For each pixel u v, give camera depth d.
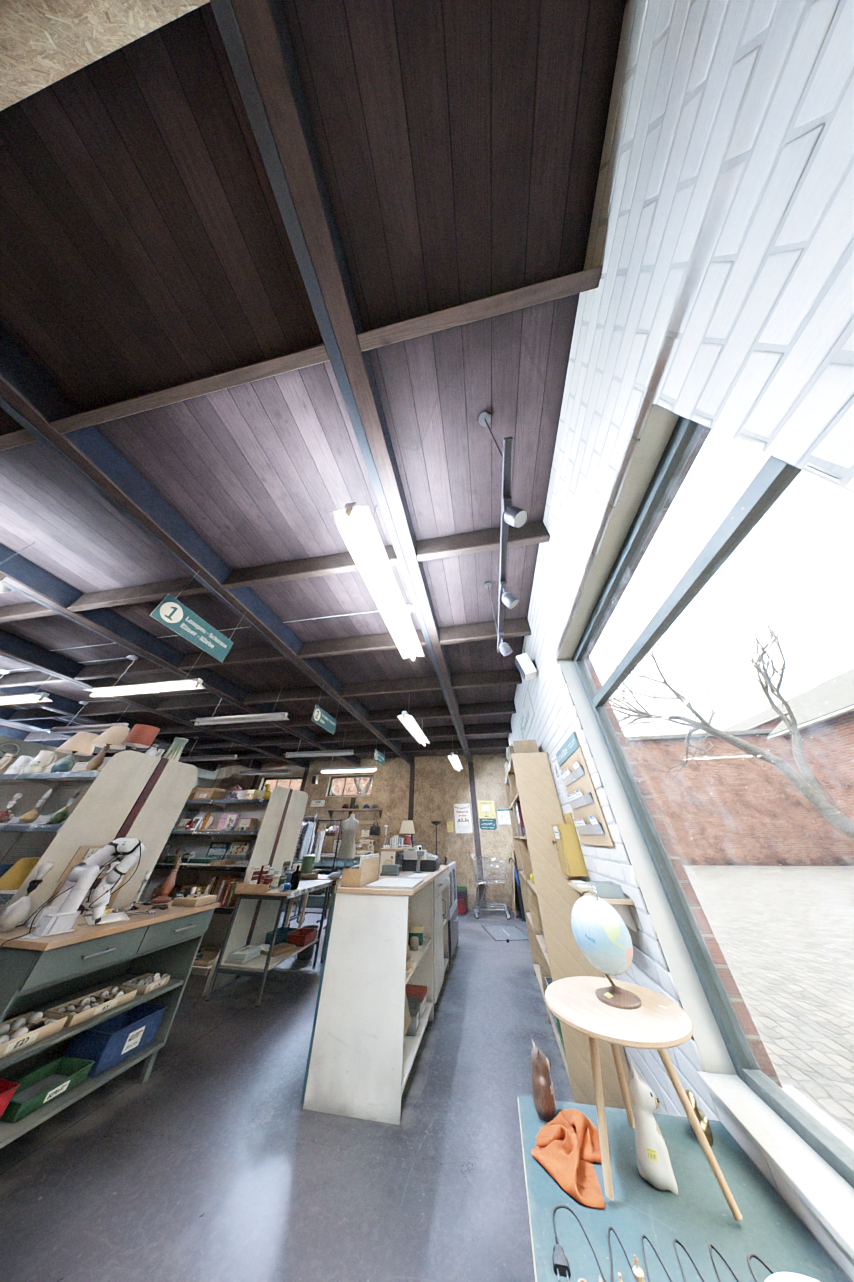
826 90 0.408
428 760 7.704
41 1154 1.259
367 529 1.494
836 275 0.423
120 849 1.794
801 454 0.489
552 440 1.586
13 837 2.180
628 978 1.431
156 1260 0.946
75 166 0.934
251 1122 1.427
